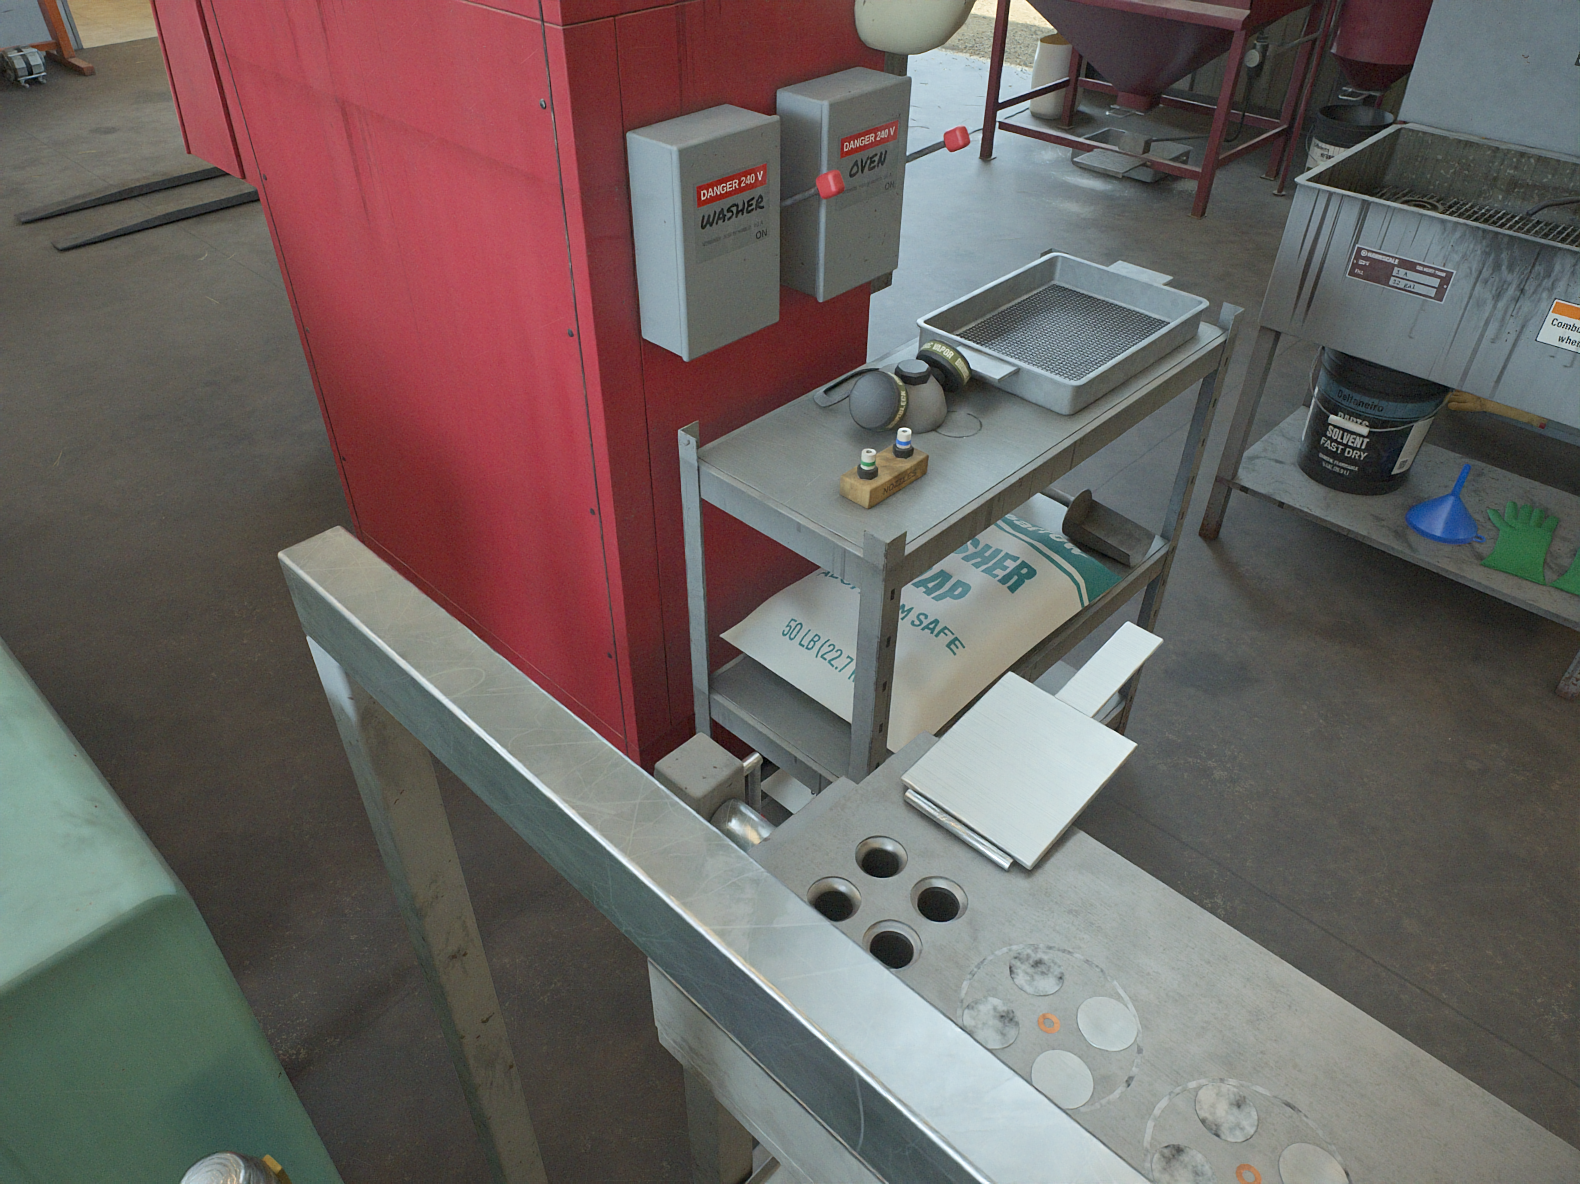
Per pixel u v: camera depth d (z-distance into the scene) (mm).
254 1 1702
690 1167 1690
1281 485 2806
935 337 1680
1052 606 1777
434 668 553
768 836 962
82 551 2898
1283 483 2813
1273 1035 799
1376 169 2686
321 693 2489
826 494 1427
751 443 1523
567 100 1277
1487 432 3379
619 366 1512
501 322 1613
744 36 1416
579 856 497
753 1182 1505
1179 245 4522
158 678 2526
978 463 1485
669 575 1792
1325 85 5533
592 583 1784
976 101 6114
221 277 4256
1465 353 2300
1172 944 857
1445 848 2161
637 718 1903
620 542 1672
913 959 852
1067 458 1540
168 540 2936
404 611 587
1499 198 2606
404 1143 1718
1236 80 4414
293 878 2101
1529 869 2123
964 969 839
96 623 2674
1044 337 1764
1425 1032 1864
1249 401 2691
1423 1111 756
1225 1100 761
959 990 826
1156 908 882
